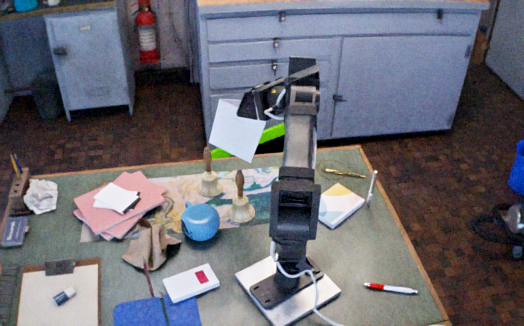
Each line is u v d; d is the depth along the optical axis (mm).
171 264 1232
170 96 3541
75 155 2961
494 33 3928
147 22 3241
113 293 1149
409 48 2715
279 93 1050
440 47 2745
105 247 1267
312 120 906
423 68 2820
